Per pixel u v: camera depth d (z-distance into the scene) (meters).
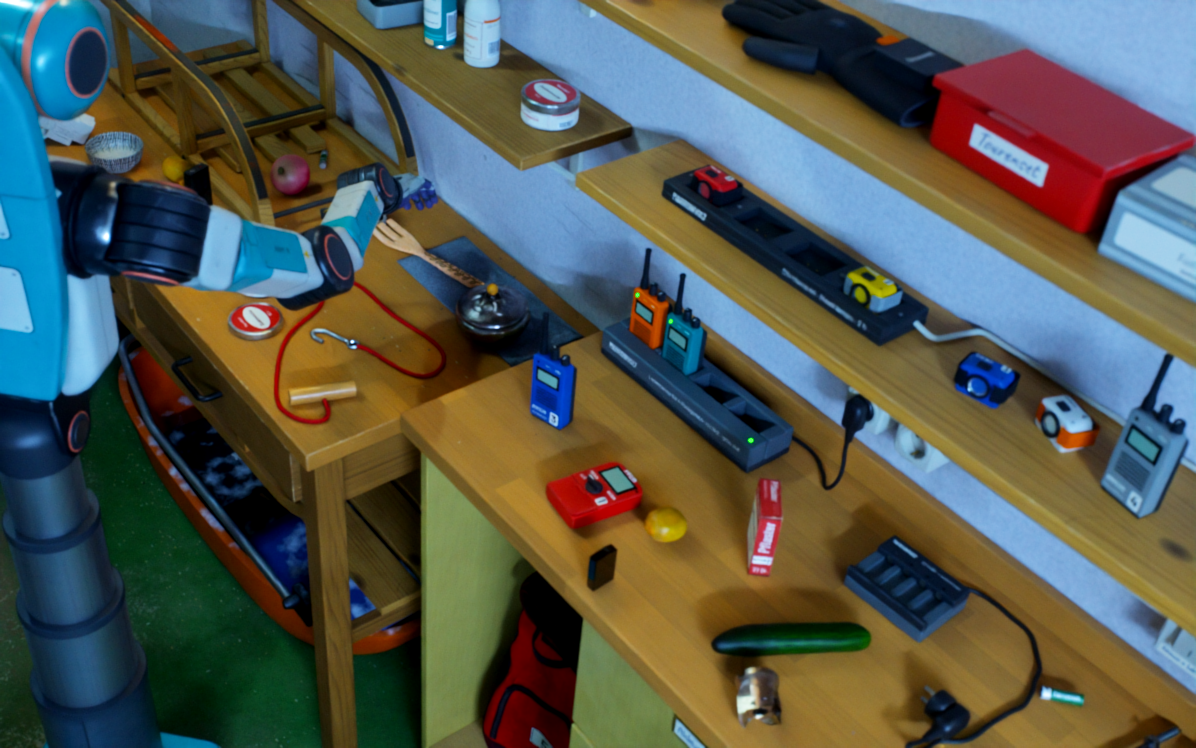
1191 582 1.330
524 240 2.409
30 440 1.649
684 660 1.611
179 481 2.805
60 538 1.751
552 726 2.271
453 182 2.539
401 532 2.476
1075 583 1.663
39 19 1.370
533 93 2.004
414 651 2.729
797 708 1.569
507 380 2.000
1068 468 1.451
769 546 1.695
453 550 2.152
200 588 2.812
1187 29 1.307
